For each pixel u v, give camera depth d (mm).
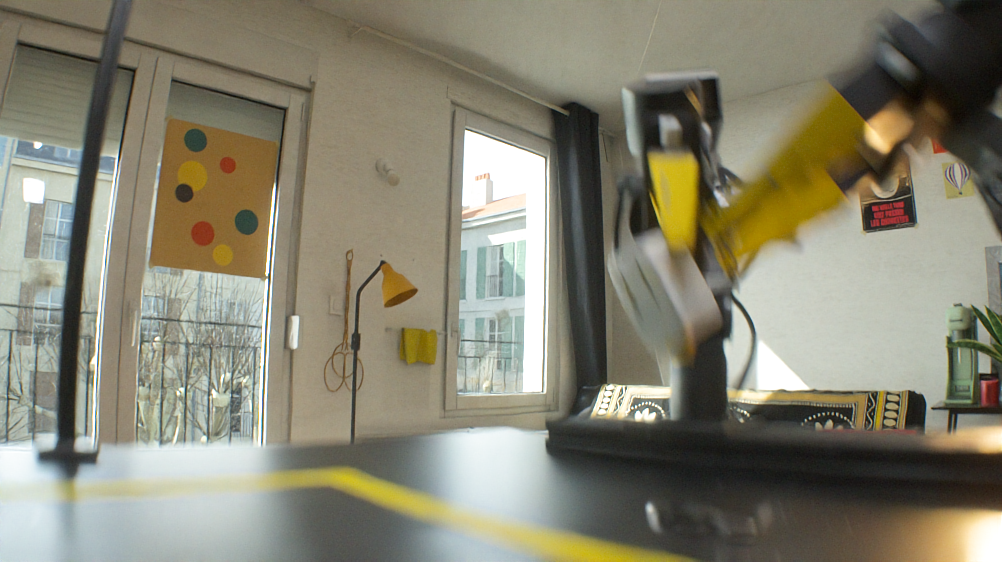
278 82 2548
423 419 2919
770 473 548
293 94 2573
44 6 1835
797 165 223
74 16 1916
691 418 650
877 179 284
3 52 1746
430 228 3042
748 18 2577
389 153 2904
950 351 2255
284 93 2543
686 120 342
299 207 2588
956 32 212
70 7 1904
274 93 2509
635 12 2635
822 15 2457
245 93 2416
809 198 294
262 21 2476
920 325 2574
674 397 672
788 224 298
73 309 522
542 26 2819
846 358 2848
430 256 3028
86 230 532
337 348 2635
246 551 312
